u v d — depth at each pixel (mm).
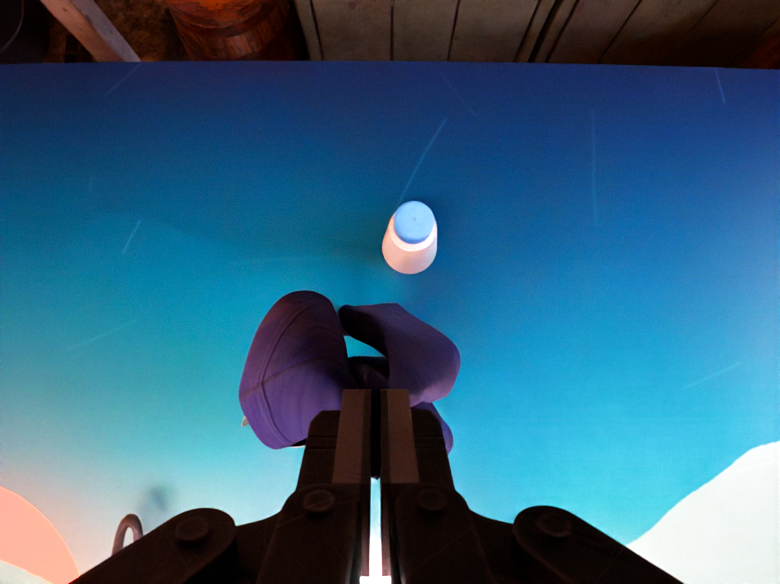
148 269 577
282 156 595
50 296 572
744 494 552
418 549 74
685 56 1050
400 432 104
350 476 91
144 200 587
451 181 593
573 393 564
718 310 577
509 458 555
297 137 598
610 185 594
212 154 594
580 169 596
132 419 556
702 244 586
